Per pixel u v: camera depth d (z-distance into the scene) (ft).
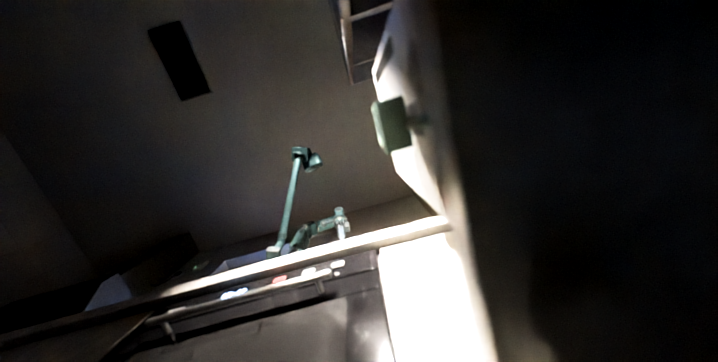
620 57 0.332
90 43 6.859
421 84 0.737
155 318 1.530
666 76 0.338
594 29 0.324
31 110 7.322
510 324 0.444
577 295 0.427
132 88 7.137
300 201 7.989
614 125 0.354
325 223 3.388
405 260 1.561
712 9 0.318
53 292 5.212
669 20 0.322
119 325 1.855
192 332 1.496
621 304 0.430
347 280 1.523
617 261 0.409
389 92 1.225
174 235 8.323
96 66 7.003
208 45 6.829
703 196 0.380
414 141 0.968
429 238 1.736
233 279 1.887
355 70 3.802
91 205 8.058
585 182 0.376
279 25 6.685
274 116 7.293
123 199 8.001
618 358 0.459
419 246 1.672
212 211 8.095
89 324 1.989
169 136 7.474
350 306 1.297
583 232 0.397
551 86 0.341
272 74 6.997
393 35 0.858
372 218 6.922
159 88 7.128
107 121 7.380
